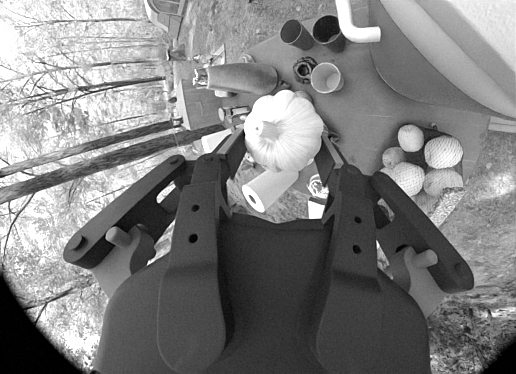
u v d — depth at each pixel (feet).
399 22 0.173
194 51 11.171
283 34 0.970
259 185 1.296
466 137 0.431
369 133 1.000
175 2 10.035
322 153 0.263
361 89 0.946
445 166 0.389
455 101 0.183
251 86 1.239
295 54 1.248
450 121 0.510
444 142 0.401
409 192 0.521
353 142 1.124
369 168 1.067
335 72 1.018
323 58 1.074
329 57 1.034
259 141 0.229
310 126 0.224
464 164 0.453
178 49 13.672
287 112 0.223
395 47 0.264
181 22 14.198
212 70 0.912
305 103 0.246
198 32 9.436
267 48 1.462
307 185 1.561
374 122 0.946
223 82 1.009
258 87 1.312
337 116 1.166
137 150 5.007
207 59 2.714
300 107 0.234
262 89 1.382
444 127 0.551
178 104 3.472
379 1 0.196
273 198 1.310
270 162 0.235
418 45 0.167
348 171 0.176
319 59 1.103
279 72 1.462
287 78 1.415
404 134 0.677
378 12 0.226
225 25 6.174
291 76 1.372
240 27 5.369
